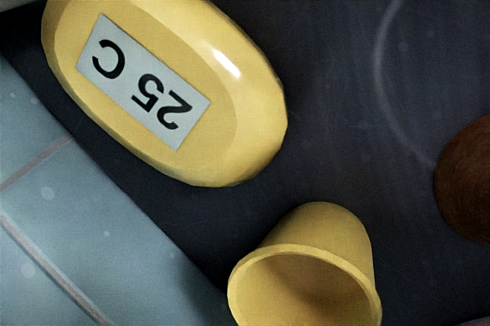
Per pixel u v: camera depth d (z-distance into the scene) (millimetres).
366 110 173
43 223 192
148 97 166
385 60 162
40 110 222
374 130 175
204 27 152
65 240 195
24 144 205
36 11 199
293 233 170
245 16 171
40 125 217
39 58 211
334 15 160
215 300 238
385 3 153
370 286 155
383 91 167
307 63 172
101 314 188
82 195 214
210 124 164
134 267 214
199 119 164
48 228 192
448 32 150
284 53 173
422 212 184
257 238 217
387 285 206
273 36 171
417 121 168
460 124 163
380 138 176
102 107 176
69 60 171
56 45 170
